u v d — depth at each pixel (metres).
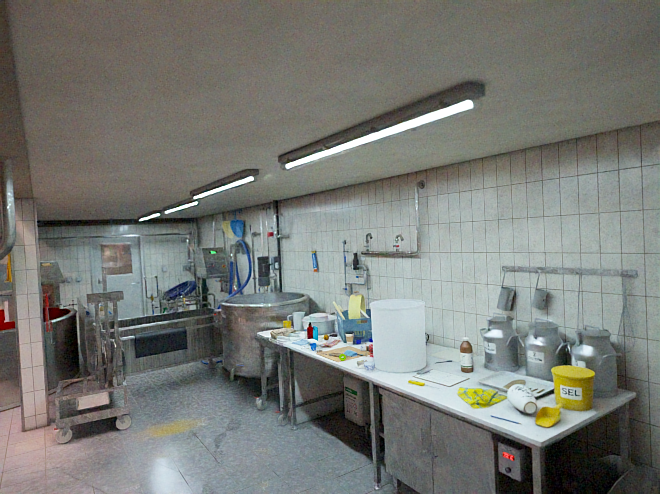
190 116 1.921
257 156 2.920
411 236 4.136
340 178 4.253
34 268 4.533
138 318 5.849
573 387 2.347
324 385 4.474
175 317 6.136
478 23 1.184
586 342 2.570
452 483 2.590
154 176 3.556
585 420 2.252
